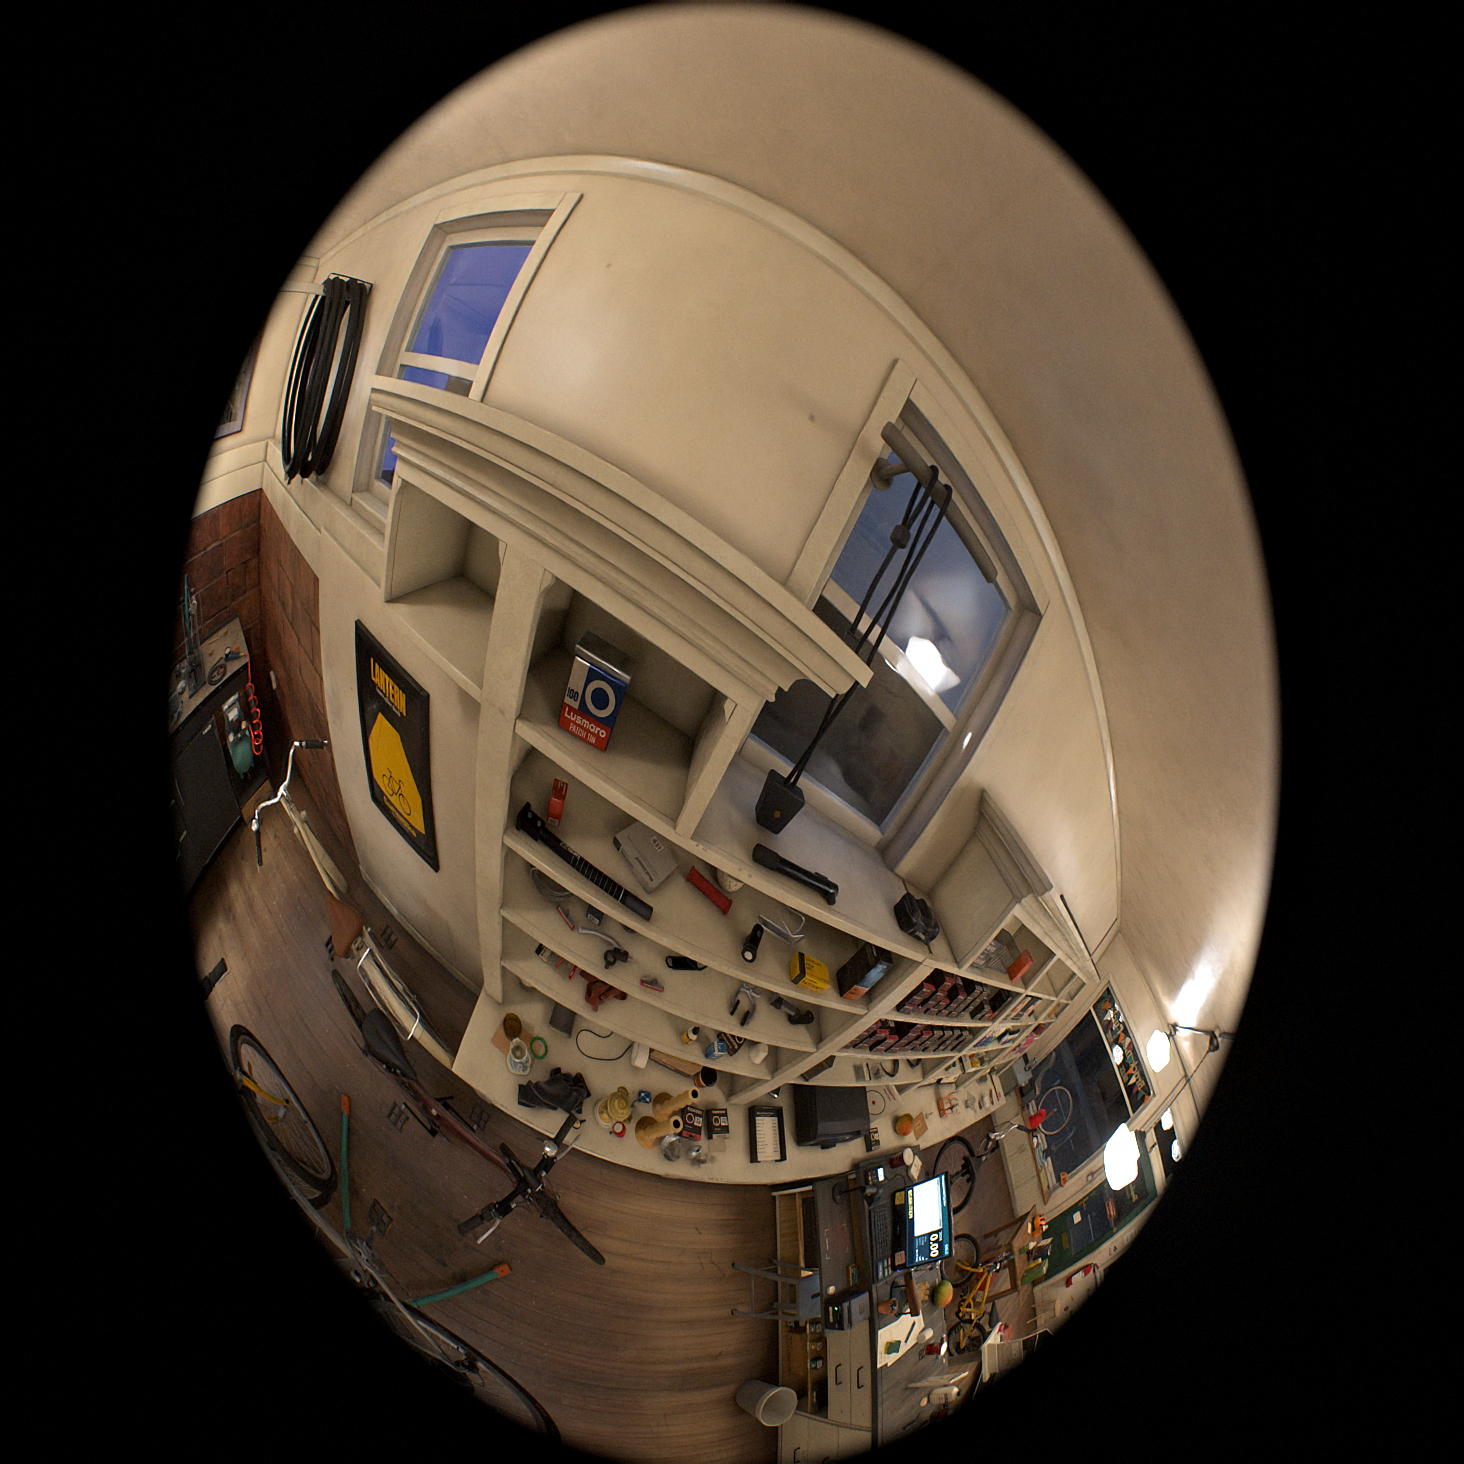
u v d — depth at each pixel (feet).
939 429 1.603
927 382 1.502
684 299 1.403
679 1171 2.734
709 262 1.276
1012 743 2.535
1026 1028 4.529
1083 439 0.757
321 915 2.365
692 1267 2.711
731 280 1.340
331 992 1.869
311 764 2.747
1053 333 0.473
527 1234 1.948
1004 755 2.588
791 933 2.829
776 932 2.770
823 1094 3.936
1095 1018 5.458
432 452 0.924
